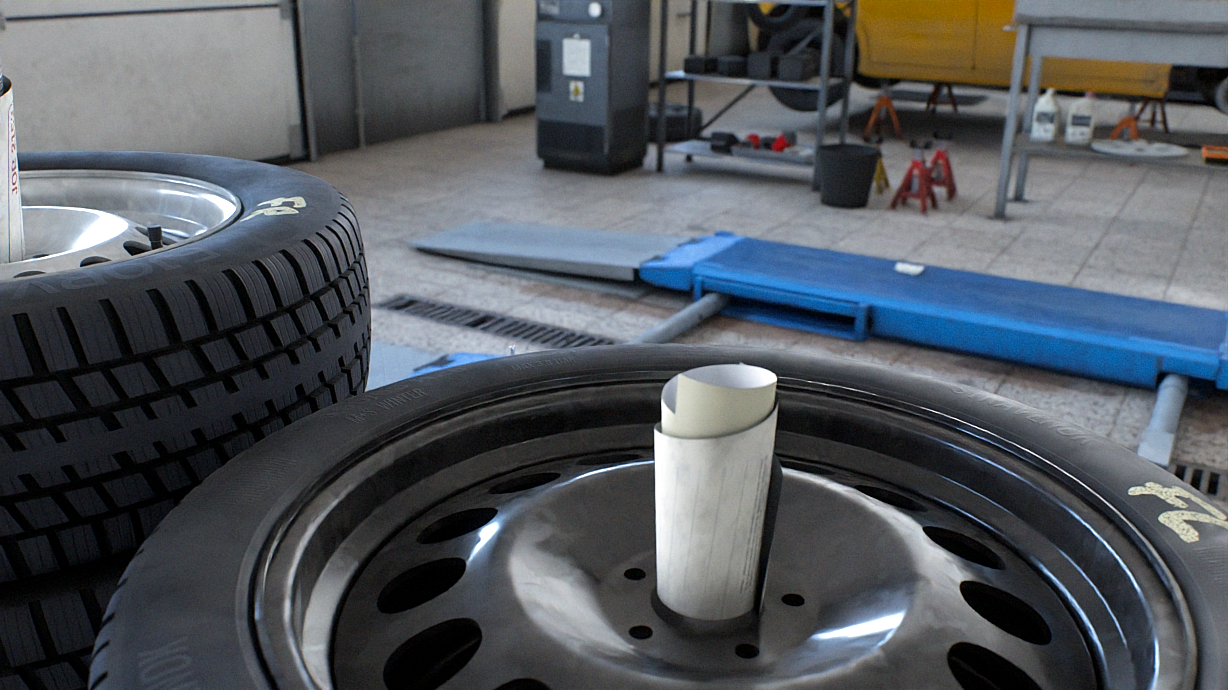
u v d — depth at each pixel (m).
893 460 0.866
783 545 0.745
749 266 3.535
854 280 3.402
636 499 0.775
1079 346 2.971
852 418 0.881
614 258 3.763
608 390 0.909
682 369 0.935
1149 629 0.604
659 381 0.924
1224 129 7.259
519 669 0.583
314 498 0.723
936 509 0.805
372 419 0.820
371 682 0.608
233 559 0.634
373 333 3.279
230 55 5.248
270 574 0.636
